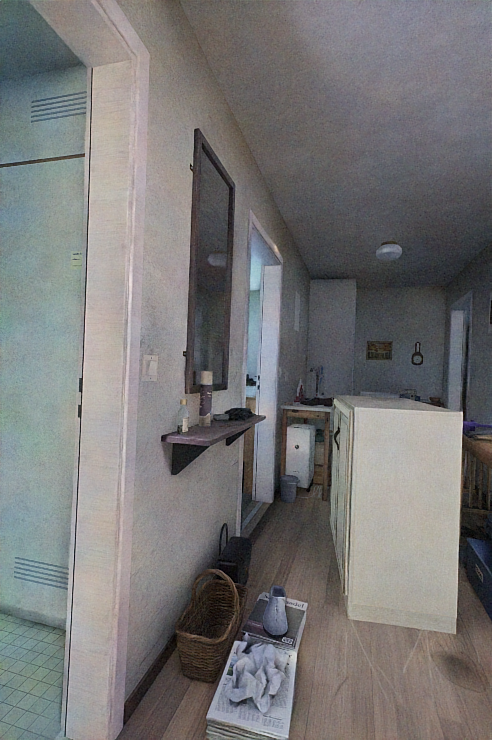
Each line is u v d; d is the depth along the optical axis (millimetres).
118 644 1126
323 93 1766
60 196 1550
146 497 1262
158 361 1302
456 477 1654
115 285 1111
